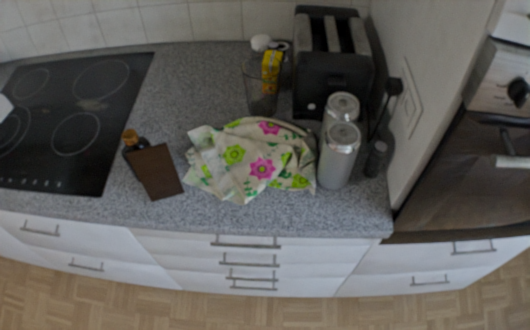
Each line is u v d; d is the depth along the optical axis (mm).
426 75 540
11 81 989
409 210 653
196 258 1000
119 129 843
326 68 707
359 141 638
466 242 855
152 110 884
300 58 716
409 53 616
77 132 841
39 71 1006
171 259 1029
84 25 973
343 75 716
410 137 619
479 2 340
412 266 1020
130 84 938
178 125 853
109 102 900
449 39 441
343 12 826
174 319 1406
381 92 822
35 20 930
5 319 1311
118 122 857
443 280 1197
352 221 706
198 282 1249
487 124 431
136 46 1050
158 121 861
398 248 879
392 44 719
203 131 813
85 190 742
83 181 756
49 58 1052
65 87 947
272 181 759
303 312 1431
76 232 914
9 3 850
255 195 732
